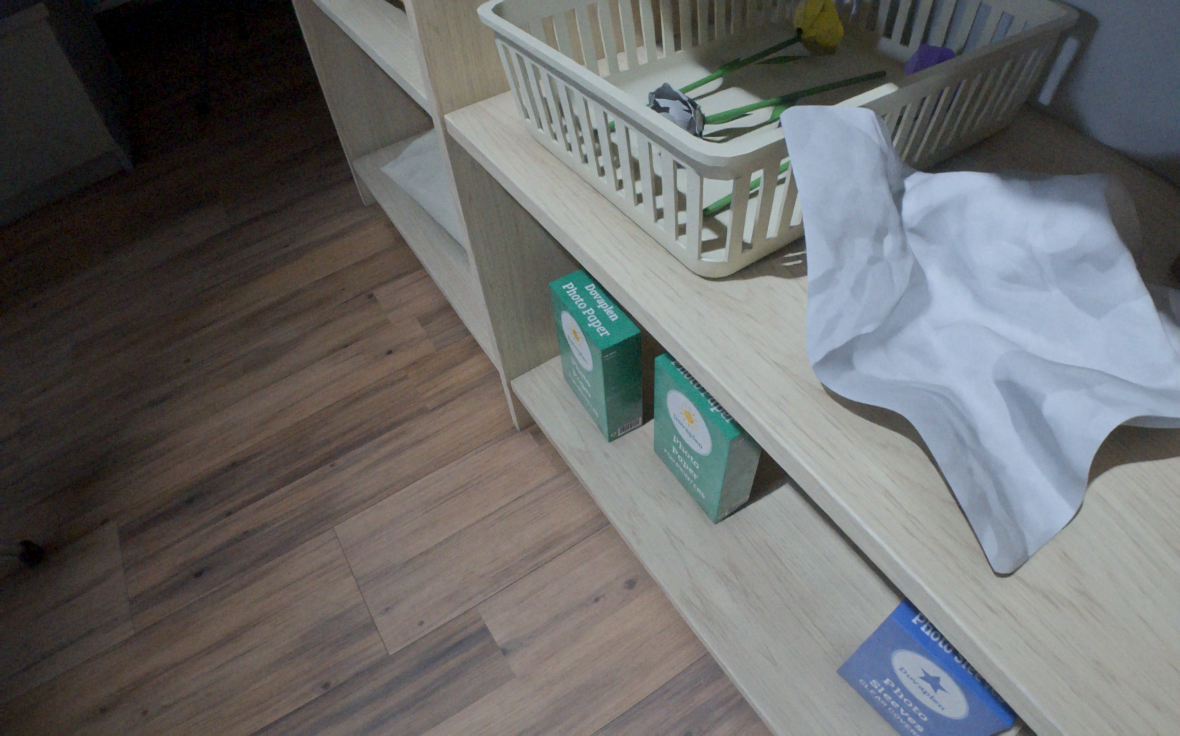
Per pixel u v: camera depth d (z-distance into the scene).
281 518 0.810
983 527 0.247
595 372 0.657
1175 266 0.354
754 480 0.687
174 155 1.478
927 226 0.343
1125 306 0.270
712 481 0.610
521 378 0.799
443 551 0.771
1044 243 0.285
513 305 0.720
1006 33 0.489
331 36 1.004
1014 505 0.266
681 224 0.406
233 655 0.691
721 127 0.480
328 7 0.745
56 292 1.162
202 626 0.714
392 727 0.637
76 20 1.438
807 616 0.586
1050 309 0.293
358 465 0.858
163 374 0.992
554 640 0.693
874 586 0.599
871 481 0.284
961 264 0.330
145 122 1.630
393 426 0.898
